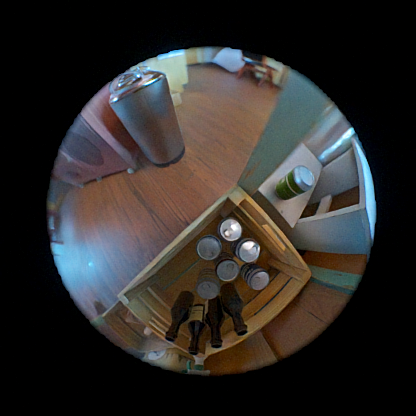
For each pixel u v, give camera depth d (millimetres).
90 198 572
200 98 763
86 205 561
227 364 127
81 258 477
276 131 90
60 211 545
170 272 369
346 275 109
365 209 57
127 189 581
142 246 523
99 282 456
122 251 513
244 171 201
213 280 264
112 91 107
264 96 828
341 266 169
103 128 247
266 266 374
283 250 236
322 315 106
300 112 52
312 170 339
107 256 501
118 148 390
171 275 367
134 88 135
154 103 230
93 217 545
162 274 366
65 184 615
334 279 143
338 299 98
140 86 140
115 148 368
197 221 208
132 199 569
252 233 353
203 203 566
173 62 358
